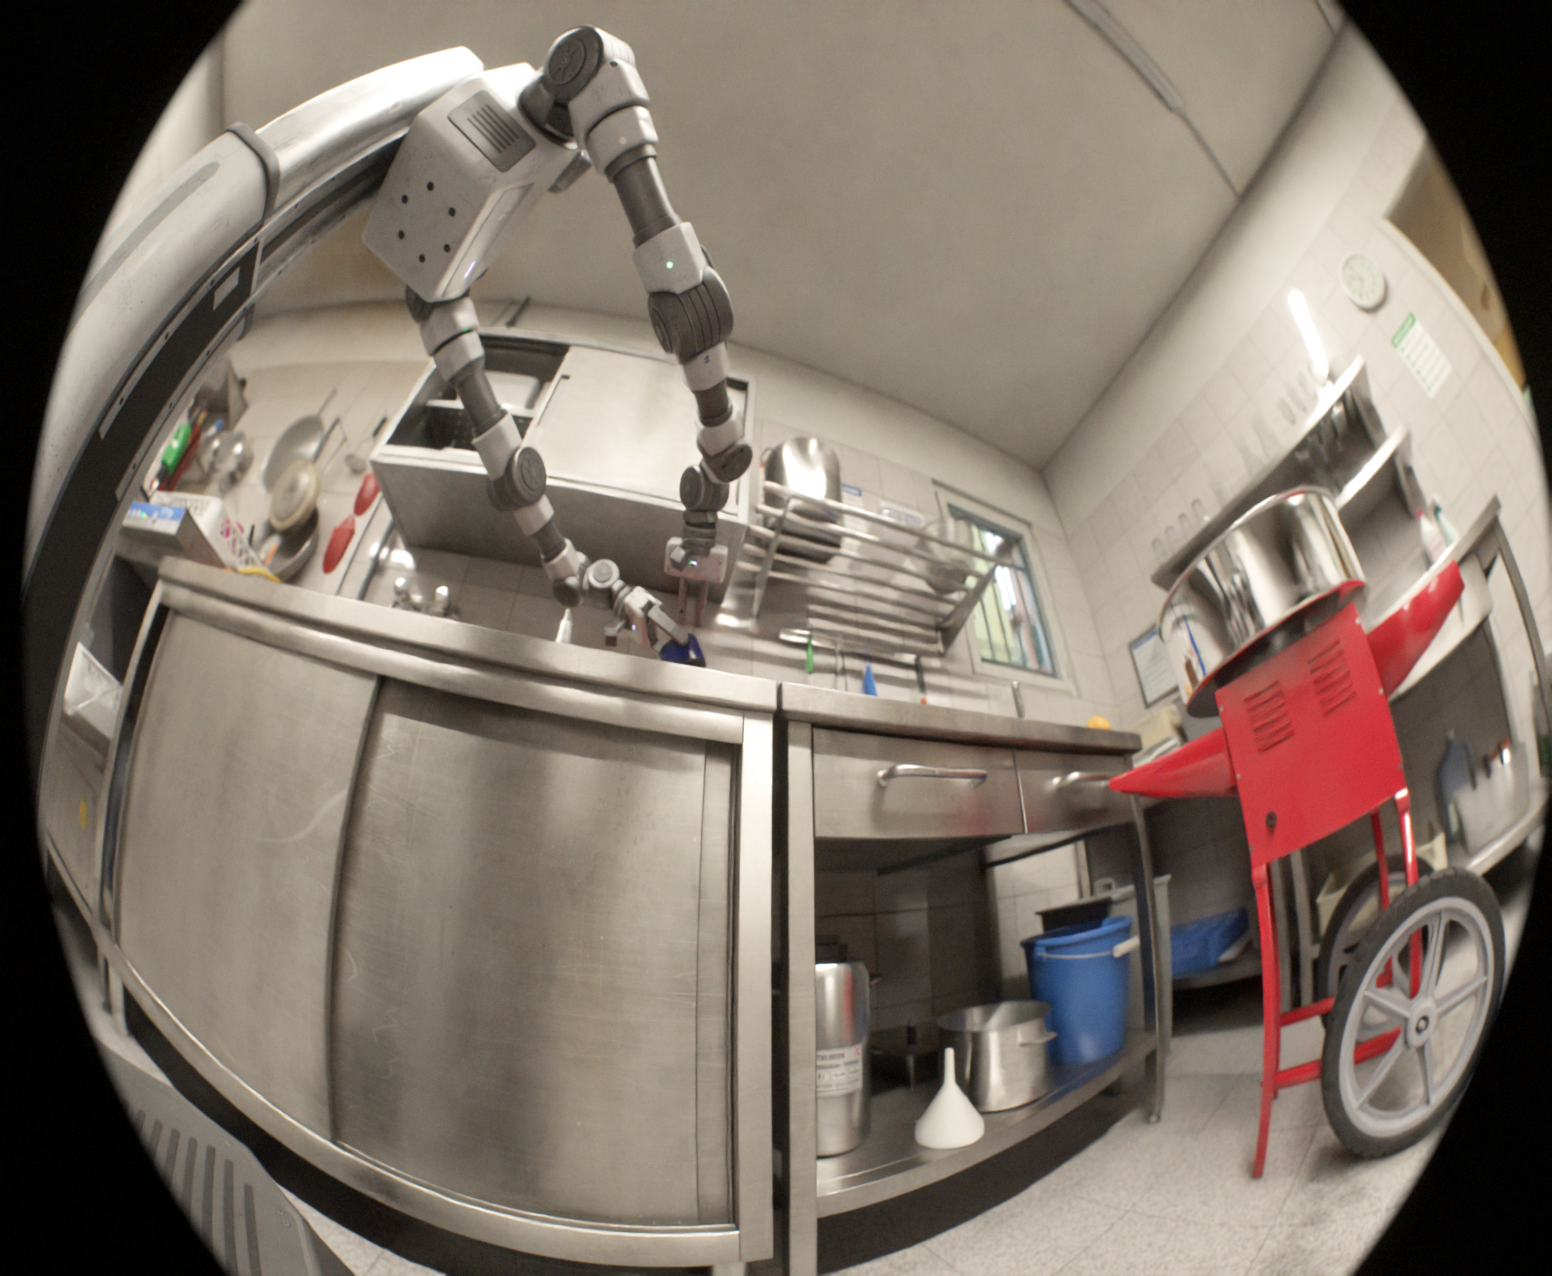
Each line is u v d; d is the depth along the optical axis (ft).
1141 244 4.905
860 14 3.097
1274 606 1.497
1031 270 5.851
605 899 1.679
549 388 4.022
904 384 7.944
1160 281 5.302
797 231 5.756
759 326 7.073
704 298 1.638
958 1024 2.698
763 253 6.039
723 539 4.216
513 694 1.788
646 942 1.663
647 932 1.682
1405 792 0.694
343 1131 0.729
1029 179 4.647
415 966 1.246
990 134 4.232
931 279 6.267
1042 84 3.404
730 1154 1.362
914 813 2.290
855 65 3.706
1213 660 1.902
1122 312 6.025
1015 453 9.039
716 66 3.704
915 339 7.185
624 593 2.905
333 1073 0.838
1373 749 0.938
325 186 0.554
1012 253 5.685
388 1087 0.954
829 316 6.925
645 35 3.197
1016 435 8.657
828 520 4.624
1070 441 8.460
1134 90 2.911
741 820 1.923
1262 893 1.392
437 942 1.331
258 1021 0.678
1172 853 5.267
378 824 1.401
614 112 1.124
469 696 1.790
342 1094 0.816
